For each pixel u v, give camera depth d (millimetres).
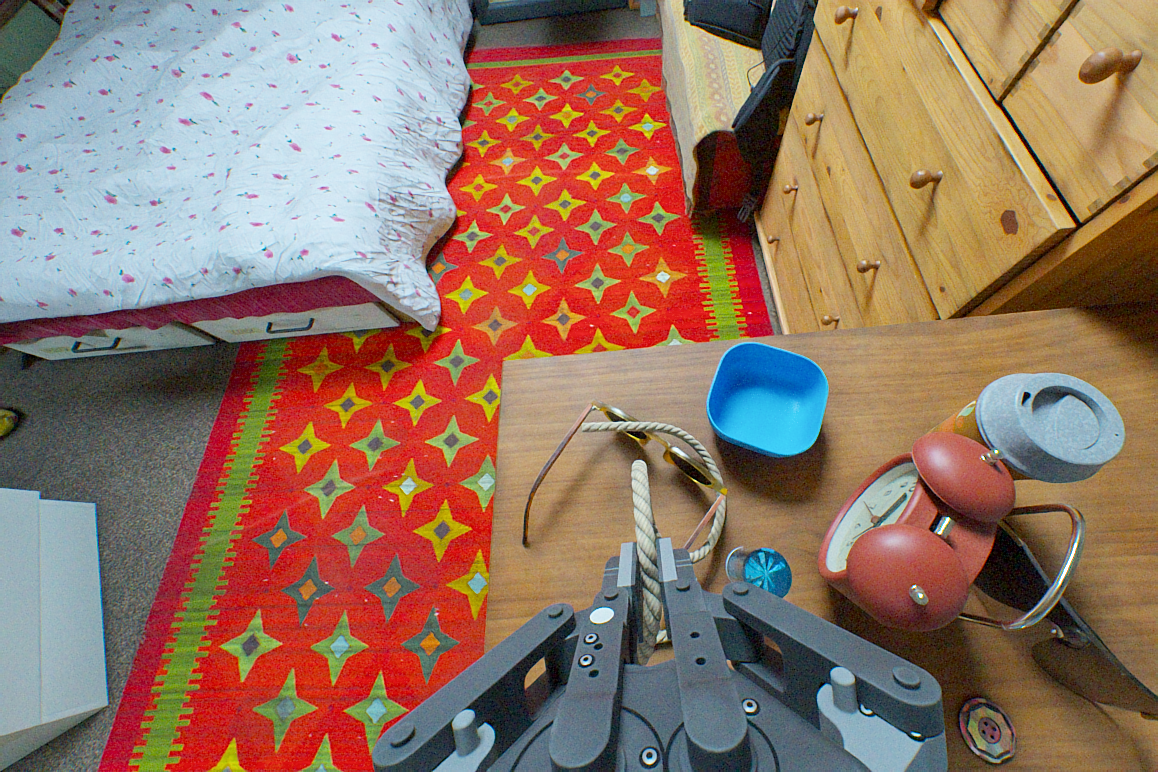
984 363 395
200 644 1021
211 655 1009
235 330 1294
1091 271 415
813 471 367
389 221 1153
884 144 625
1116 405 371
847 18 672
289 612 1036
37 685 905
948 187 507
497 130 1704
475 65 1893
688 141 1239
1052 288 441
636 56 1833
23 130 1228
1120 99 335
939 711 81
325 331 1336
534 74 1834
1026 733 288
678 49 1255
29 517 1046
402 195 1213
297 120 1095
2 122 1209
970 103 464
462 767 88
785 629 107
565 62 1853
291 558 1087
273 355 1344
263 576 1074
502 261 1429
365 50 1293
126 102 1293
